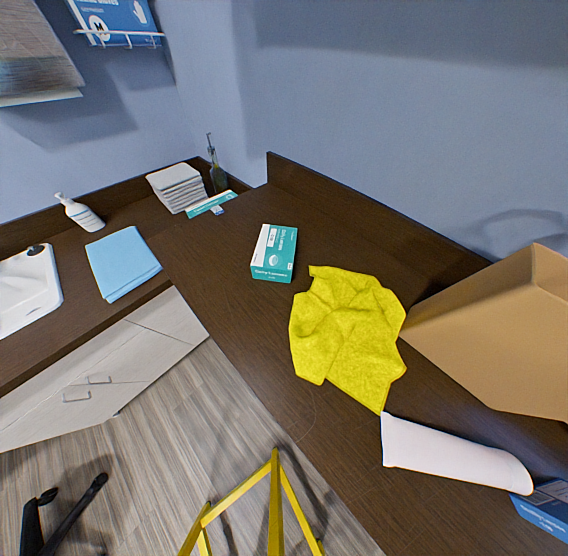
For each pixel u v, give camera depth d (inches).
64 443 32.06
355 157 13.54
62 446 31.78
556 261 6.07
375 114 10.84
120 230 25.91
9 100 14.97
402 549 6.35
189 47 18.17
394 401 9.42
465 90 7.68
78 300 18.93
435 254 12.88
